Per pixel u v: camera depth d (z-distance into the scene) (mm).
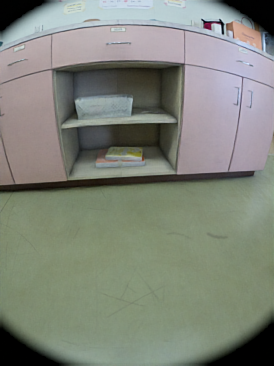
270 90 737
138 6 746
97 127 1202
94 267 595
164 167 1035
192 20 800
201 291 494
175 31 578
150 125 1234
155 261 621
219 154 946
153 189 1020
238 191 986
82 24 522
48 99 698
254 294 433
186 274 563
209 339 330
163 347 330
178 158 941
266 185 1034
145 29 570
